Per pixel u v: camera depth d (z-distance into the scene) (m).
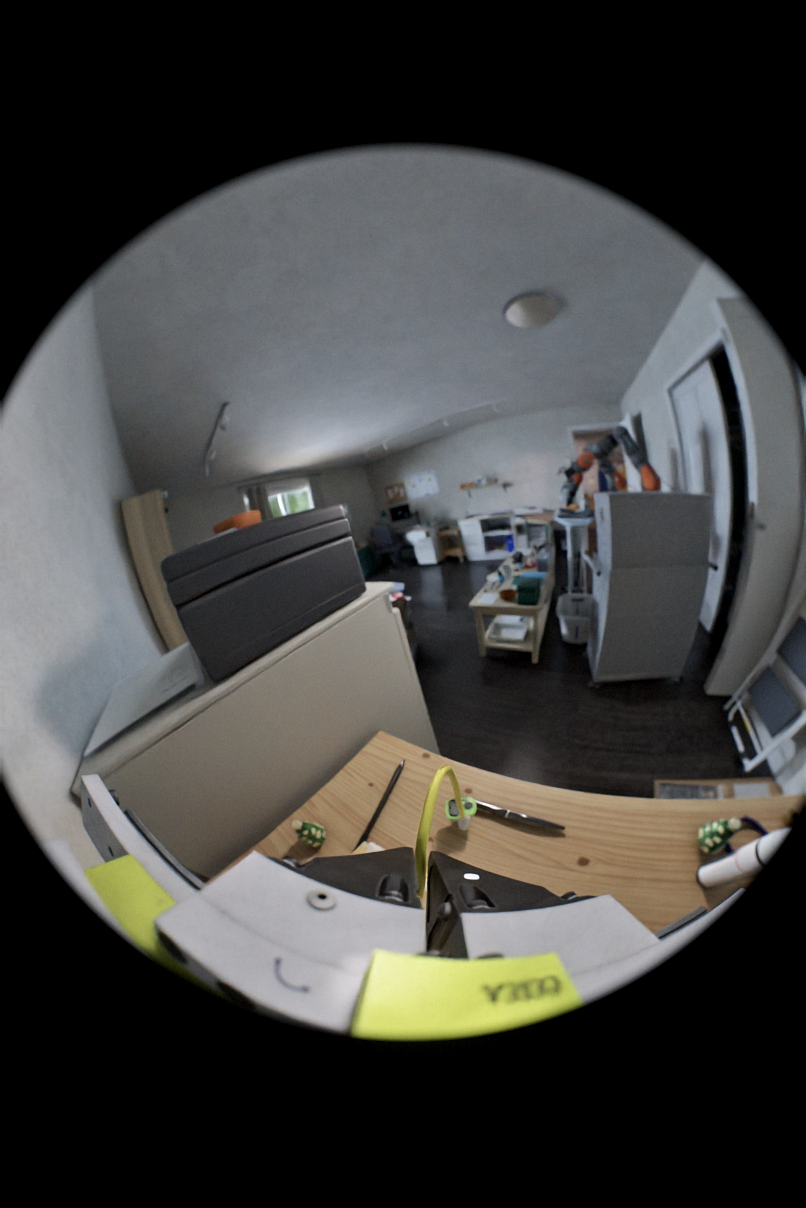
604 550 0.932
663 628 0.781
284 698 0.282
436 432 3.788
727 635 0.506
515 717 1.153
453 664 1.770
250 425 1.666
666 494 0.594
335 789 0.280
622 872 0.069
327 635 0.343
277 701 0.273
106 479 0.468
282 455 2.858
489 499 4.114
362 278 0.494
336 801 0.259
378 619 0.428
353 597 0.397
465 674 1.628
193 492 2.487
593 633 1.187
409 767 0.307
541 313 0.679
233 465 2.393
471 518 4.015
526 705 1.205
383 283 0.551
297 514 0.310
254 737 0.238
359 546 4.809
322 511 0.341
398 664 0.473
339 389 1.651
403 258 0.397
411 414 2.719
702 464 0.771
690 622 0.682
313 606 0.336
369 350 1.170
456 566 4.220
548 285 0.480
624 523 0.753
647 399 1.221
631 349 0.816
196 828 0.133
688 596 0.662
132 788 0.090
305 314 0.649
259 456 2.527
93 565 0.303
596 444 1.259
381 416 2.585
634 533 0.742
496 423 3.396
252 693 0.246
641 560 0.762
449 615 2.549
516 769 0.855
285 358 0.973
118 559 0.556
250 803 0.208
